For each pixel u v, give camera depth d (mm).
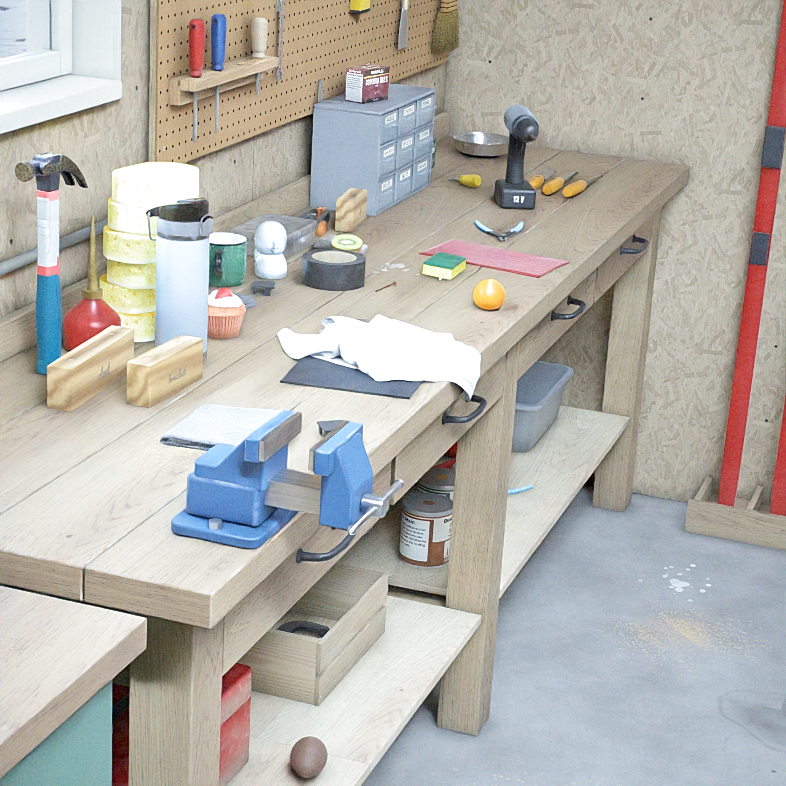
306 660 3088
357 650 3254
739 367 4535
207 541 2168
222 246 3197
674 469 4793
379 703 3129
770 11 4371
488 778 3421
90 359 2605
